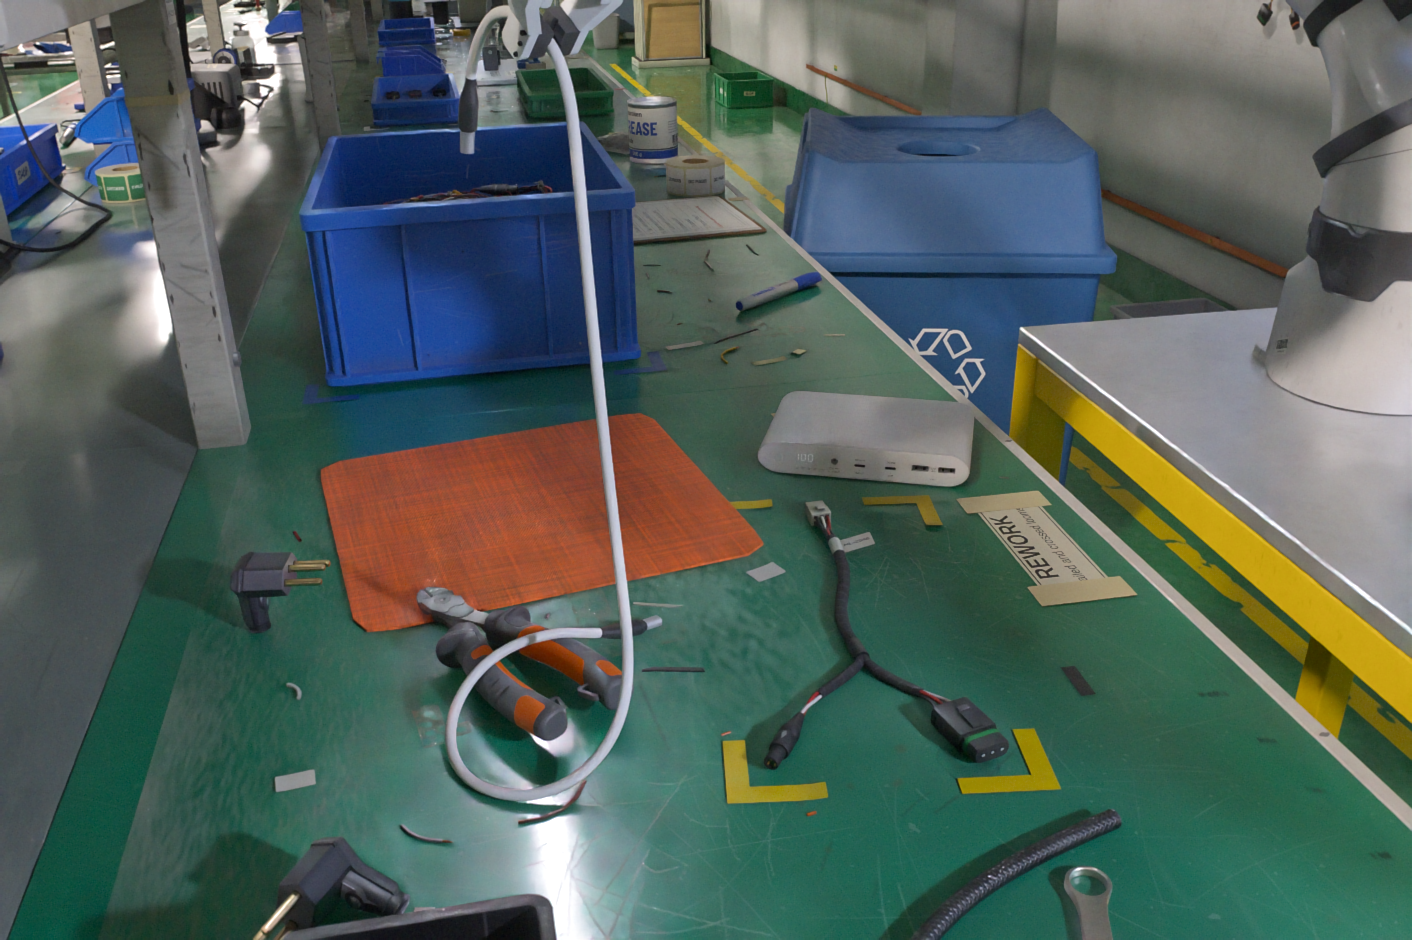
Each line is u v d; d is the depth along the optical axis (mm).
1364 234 901
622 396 1105
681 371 1160
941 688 693
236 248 1613
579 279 1141
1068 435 1992
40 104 2896
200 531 882
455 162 1431
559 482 939
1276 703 672
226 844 586
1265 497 809
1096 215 1837
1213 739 645
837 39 6517
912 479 929
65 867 572
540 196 1092
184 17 2305
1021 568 813
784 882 558
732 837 586
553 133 1441
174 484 957
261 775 633
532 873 566
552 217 1111
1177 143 3578
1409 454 866
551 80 2851
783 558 831
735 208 1742
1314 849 569
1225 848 571
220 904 550
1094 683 694
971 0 4364
